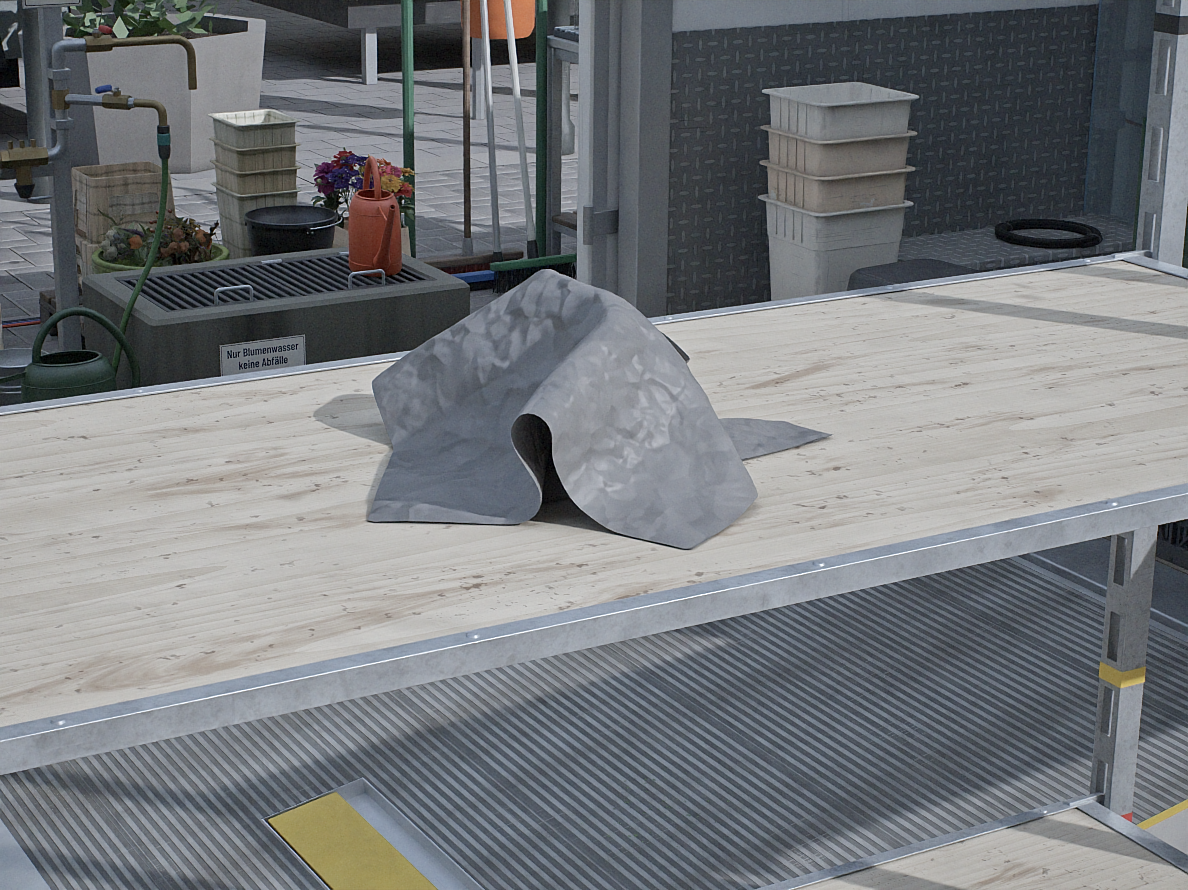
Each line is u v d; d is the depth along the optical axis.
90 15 9.853
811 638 3.331
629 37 4.556
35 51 8.681
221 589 1.283
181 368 5.874
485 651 1.213
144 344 5.873
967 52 4.963
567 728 3.187
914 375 1.723
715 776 3.015
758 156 4.755
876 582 1.342
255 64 9.573
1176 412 1.638
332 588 1.287
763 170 4.771
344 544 1.356
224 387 1.670
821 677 3.220
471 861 2.907
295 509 1.414
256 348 5.966
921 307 1.924
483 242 8.292
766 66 4.705
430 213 8.759
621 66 4.599
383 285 6.214
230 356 5.934
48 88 5.894
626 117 4.611
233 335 5.924
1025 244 4.942
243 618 1.242
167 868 2.993
